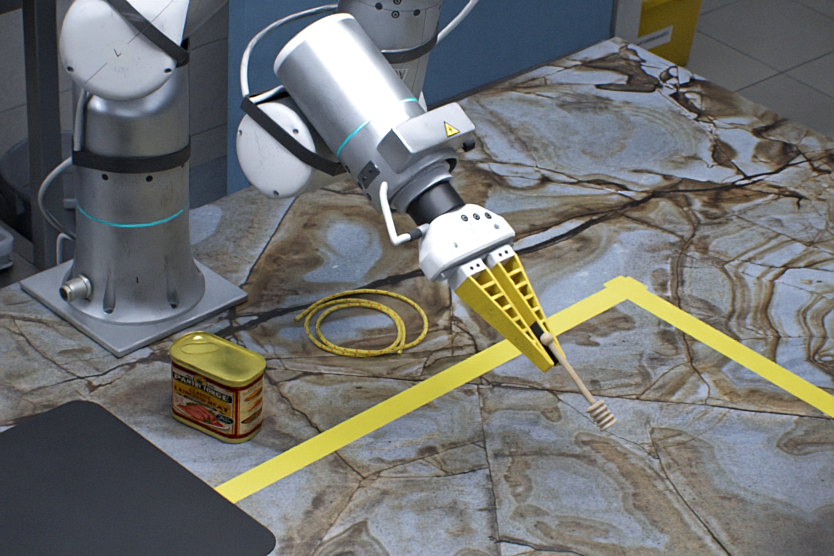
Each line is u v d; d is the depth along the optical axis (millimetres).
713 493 2366
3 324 2562
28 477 2330
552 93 3086
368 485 2349
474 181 2879
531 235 2776
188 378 2384
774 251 2773
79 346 2533
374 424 2437
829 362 2578
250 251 2715
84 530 2264
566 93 3088
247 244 2728
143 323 2553
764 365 2566
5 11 3576
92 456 2365
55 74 3700
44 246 3854
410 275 2688
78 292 2545
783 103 4960
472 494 2345
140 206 2491
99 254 2532
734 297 2682
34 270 3893
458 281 2241
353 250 2728
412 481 2358
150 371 2499
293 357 2535
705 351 2584
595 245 2764
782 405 2503
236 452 2385
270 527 2284
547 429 2445
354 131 2260
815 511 2349
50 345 2532
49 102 3717
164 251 2536
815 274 2733
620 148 2968
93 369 2497
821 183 2917
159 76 2330
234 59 3901
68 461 2356
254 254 2710
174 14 2297
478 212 2277
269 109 2327
